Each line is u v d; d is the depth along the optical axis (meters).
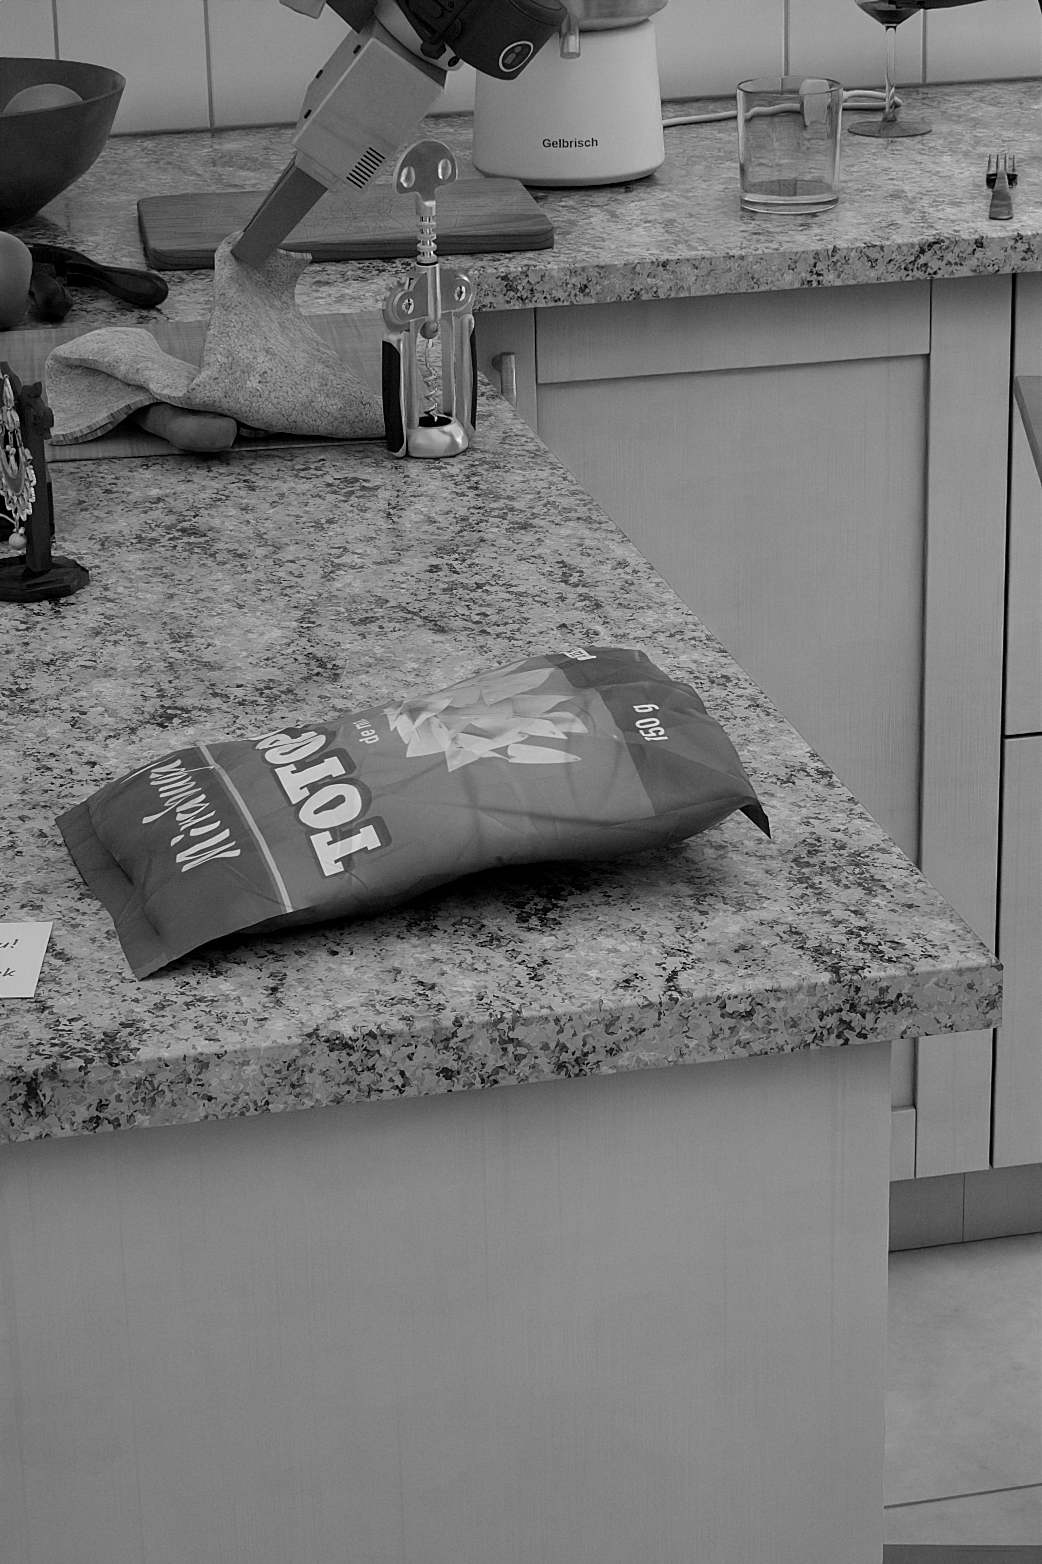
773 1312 1.508
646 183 2.906
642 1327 1.497
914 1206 3.099
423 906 1.518
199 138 3.131
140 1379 1.454
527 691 1.574
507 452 2.170
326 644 1.841
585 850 1.508
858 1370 1.527
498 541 2.001
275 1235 1.445
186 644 1.846
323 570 1.958
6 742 1.716
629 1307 1.492
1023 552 2.839
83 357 2.218
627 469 2.751
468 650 1.827
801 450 2.777
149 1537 1.480
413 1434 1.490
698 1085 1.464
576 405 2.725
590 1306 1.488
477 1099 1.444
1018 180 2.888
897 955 1.459
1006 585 2.852
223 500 2.088
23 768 1.683
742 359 2.734
